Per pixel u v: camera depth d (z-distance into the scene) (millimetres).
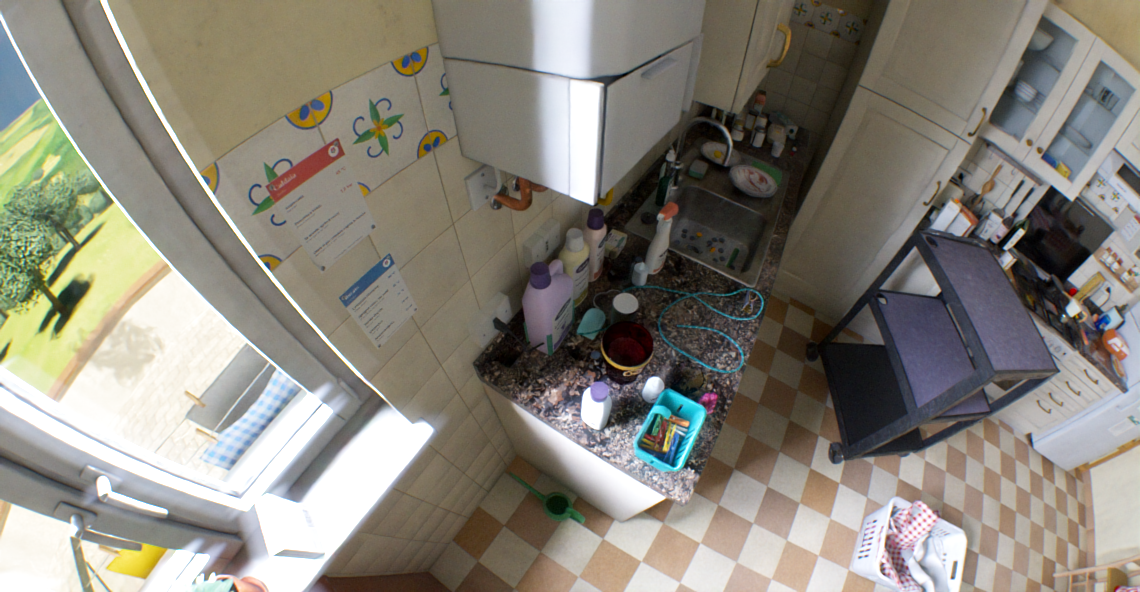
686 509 1502
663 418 847
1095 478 989
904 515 1179
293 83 292
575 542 1429
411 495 925
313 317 450
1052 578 821
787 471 1572
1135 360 676
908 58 954
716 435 841
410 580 1086
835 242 1730
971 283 947
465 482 1242
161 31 156
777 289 2263
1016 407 1381
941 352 1198
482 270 775
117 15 116
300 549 524
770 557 1333
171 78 185
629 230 1275
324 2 269
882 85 1098
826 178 1544
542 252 913
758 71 818
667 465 724
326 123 348
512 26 349
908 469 1489
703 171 1465
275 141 305
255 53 241
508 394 915
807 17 1445
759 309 1070
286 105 298
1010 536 1095
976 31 697
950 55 828
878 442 1231
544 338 918
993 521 1185
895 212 1403
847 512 1408
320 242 414
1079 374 957
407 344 662
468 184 603
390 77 388
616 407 893
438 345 753
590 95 366
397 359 653
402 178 487
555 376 946
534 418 932
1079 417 1024
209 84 218
